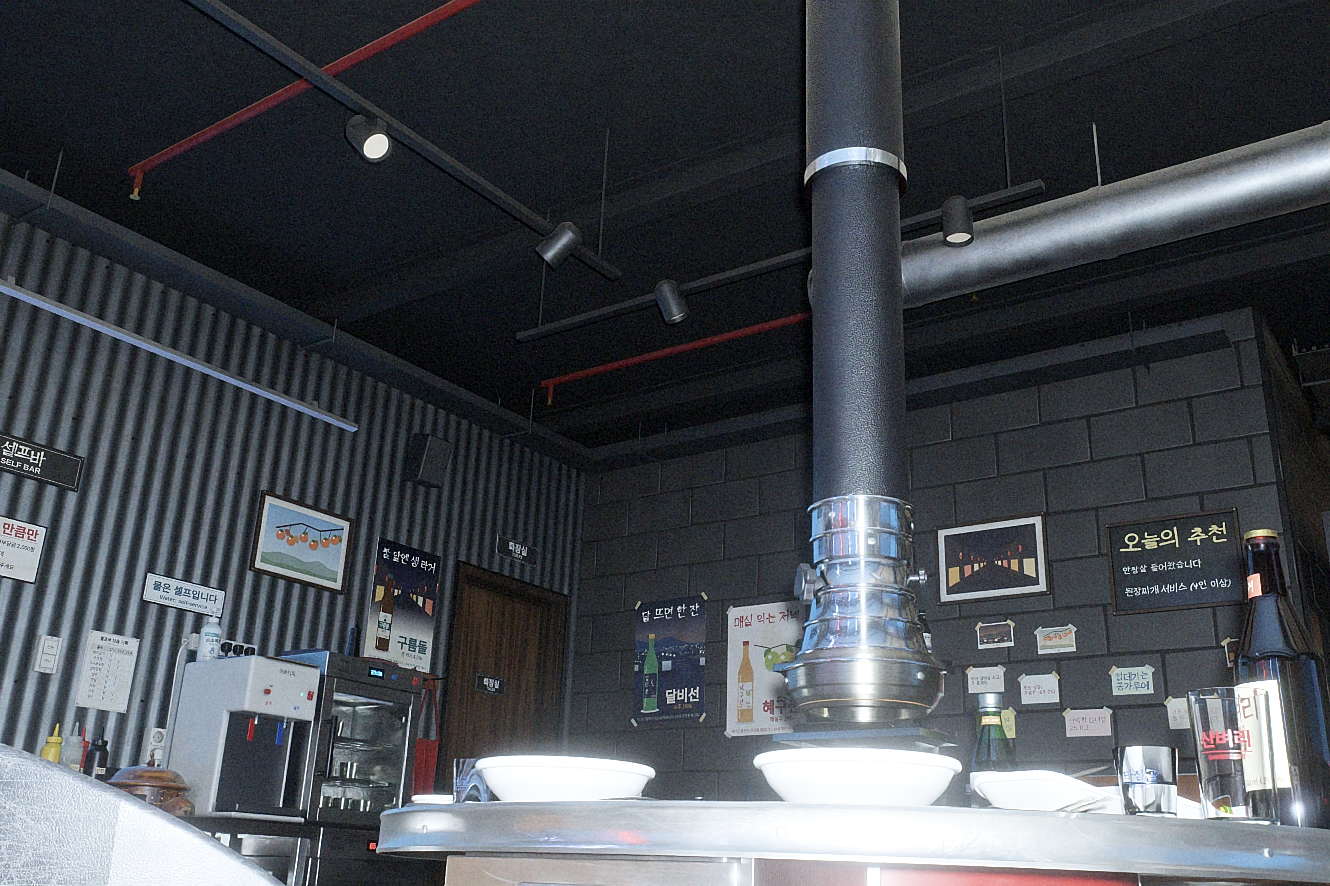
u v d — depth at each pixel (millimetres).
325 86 2893
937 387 5220
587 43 3479
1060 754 4733
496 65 3588
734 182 3902
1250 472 4640
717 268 4704
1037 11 3283
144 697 4335
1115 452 4969
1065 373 5018
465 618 5857
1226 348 4836
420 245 4622
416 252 4675
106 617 4284
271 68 3642
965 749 4957
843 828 894
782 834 900
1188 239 4367
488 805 1038
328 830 4220
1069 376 5045
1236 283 4401
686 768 5705
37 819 511
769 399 5927
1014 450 5231
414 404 5694
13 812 511
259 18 3431
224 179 4235
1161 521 4769
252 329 5009
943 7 3283
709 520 6068
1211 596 4578
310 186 4257
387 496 5440
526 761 1061
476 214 4392
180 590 4513
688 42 3458
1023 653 4938
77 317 4278
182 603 4511
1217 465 4718
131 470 4456
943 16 3316
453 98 3747
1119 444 4970
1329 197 3257
